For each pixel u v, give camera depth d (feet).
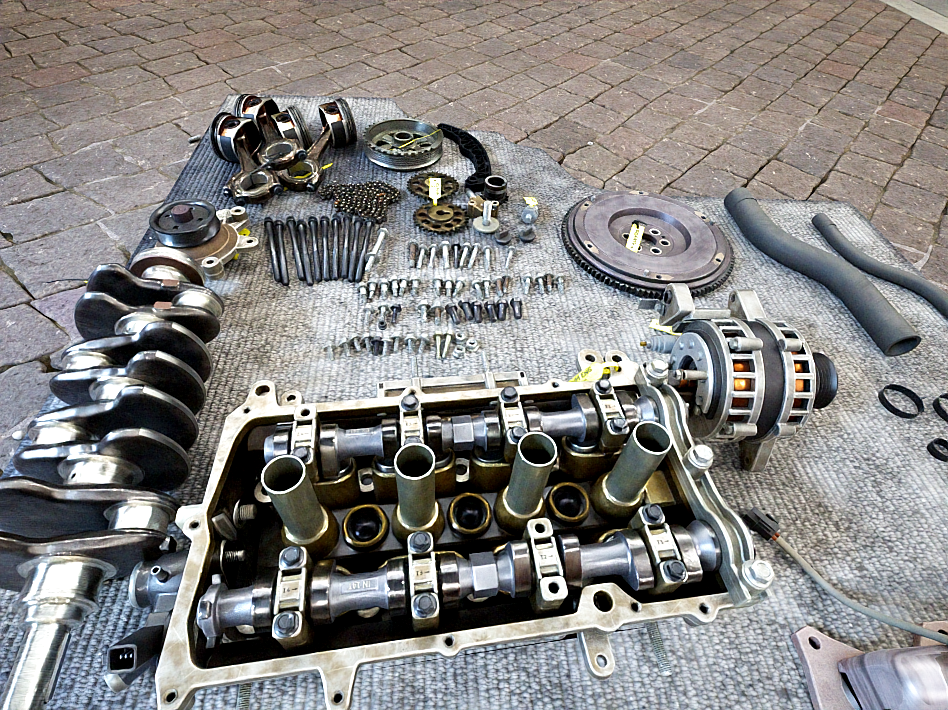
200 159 2.840
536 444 1.149
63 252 2.294
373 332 2.050
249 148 2.787
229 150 2.680
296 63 3.857
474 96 3.645
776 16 5.396
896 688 1.145
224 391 1.821
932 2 6.161
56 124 3.063
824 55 4.660
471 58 4.120
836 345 2.150
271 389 1.399
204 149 2.912
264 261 2.300
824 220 2.664
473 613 1.110
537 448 1.160
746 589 1.061
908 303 2.359
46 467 1.351
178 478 1.499
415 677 1.285
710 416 1.575
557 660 1.327
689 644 1.366
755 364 1.499
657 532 1.134
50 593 1.130
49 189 2.606
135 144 2.948
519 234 2.491
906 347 2.102
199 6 4.581
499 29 4.627
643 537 1.153
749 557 1.107
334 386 1.864
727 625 1.403
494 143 3.159
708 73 4.198
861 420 1.897
